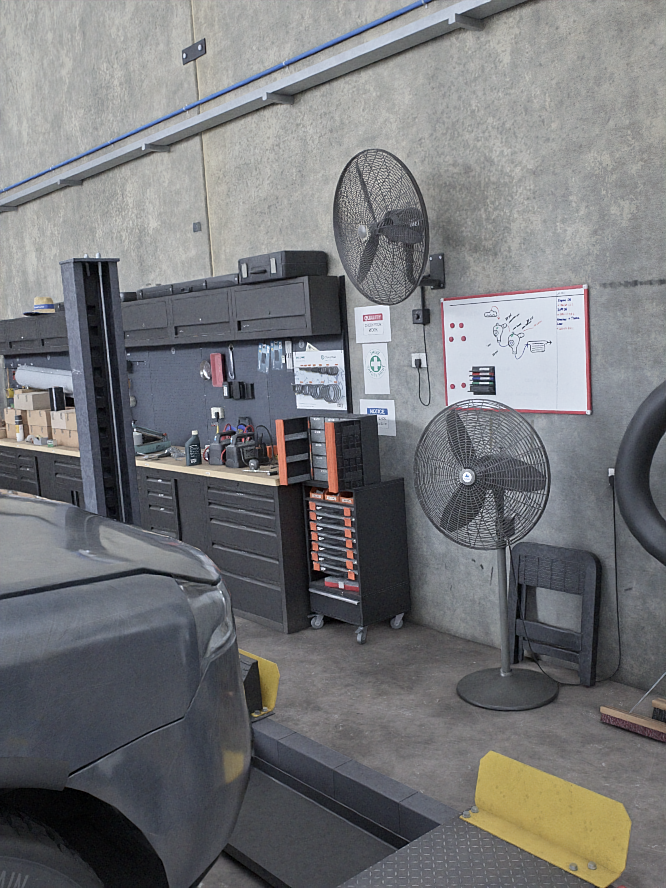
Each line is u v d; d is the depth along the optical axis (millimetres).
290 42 5376
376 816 3051
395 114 4800
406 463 5092
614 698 4030
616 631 4166
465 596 4877
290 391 5784
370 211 4481
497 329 4448
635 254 3841
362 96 4972
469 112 4420
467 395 4655
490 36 4265
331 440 4641
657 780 3301
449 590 4964
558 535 4347
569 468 4246
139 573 1749
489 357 4510
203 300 5994
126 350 7423
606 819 2530
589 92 3906
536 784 2718
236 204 6016
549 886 2451
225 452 5767
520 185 4246
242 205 5966
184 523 5928
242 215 5981
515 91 4198
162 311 6424
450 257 4638
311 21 5210
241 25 5717
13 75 8487
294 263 5201
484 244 4457
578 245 4049
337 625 5281
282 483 5028
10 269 9174
